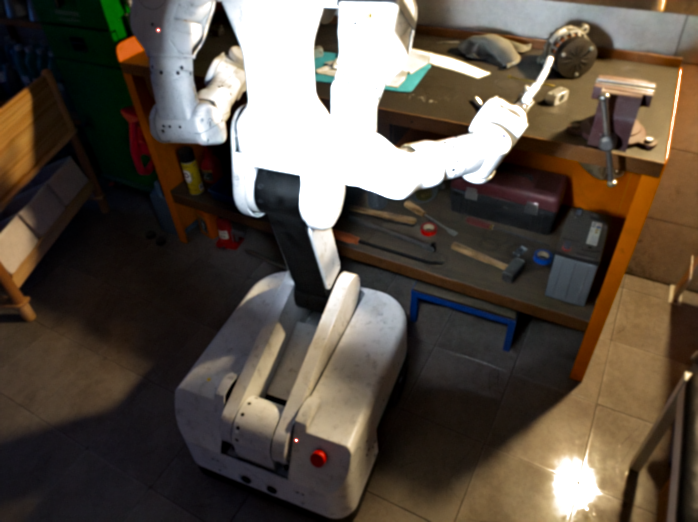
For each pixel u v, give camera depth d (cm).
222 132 123.5
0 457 169.3
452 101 150.8
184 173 222.6
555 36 156.7
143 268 235.8
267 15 96.7
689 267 188.5
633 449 158.9
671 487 110.2
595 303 168.3
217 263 235.3
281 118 107.6
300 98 106.3
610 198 197.3
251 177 118.9
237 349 149.3
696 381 119.3
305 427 128.5
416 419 171.5
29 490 160.4
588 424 166.2
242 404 135.8
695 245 193.5
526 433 165.3
